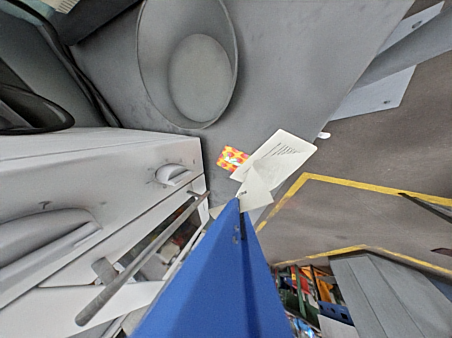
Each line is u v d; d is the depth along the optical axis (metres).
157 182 0.127
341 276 1.348
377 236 1.054
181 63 0.127
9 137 0.111
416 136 0.573
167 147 0.122
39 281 0.069
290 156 0.105
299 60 0.089
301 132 0.120
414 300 0.872
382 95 0.533
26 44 0.193
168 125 0.207
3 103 0.182
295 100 0.106
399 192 0.757
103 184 0.081
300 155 0.107
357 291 1.148
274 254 2.563
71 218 0.061
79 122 0.274
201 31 0.101
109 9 0.113
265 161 0.099
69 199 0.068
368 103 0.567
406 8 0.061
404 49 0.260
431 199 0.707
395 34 0.431
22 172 0.051
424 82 0.473
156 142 0.121
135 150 0.093
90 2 0.109
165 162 0.127
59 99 0.239
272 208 1.494
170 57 0.128
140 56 0.118
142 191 0.113
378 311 0.961
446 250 0.854
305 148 0.126
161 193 0.139
